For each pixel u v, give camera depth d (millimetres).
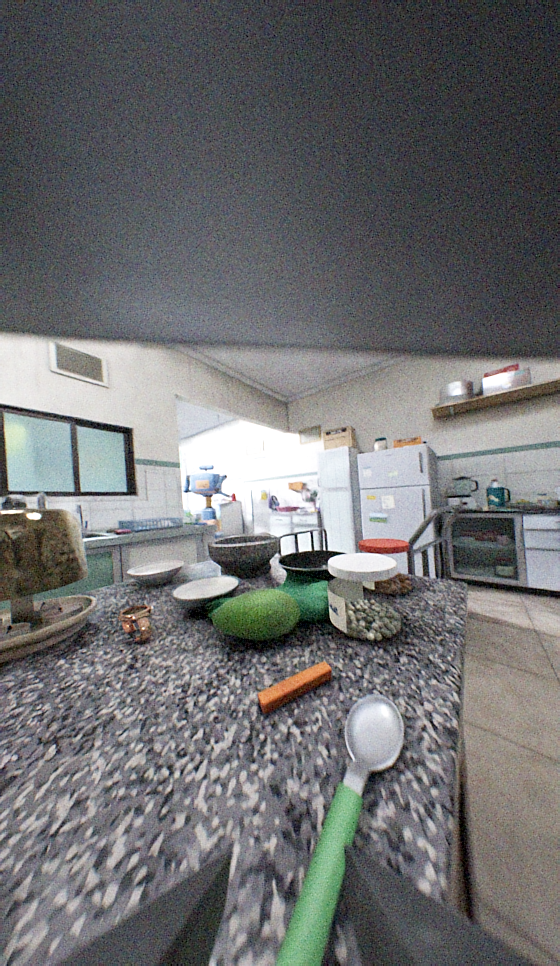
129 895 94
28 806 124
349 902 57
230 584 396
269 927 86
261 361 2541
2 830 115
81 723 171
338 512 2622
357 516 2604
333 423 3089
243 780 132
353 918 55
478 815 552
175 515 2105
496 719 784
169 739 157
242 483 4185
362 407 2850
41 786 133
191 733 160
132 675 218
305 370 2753
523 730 744
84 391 1666
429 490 1873
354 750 143
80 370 1653
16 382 1415
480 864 479
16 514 263
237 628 246
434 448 2417
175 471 2139
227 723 166
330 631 276
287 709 175
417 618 298
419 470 1907
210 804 122
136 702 187
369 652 236
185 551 1605
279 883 96
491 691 895
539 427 1961
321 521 2752
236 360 2505
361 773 126
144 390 1979
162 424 2077
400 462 1991
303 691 188
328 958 80
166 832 112
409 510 1963
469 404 2075
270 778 132
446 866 99
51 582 273
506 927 409
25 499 295
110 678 215
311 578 407
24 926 88
